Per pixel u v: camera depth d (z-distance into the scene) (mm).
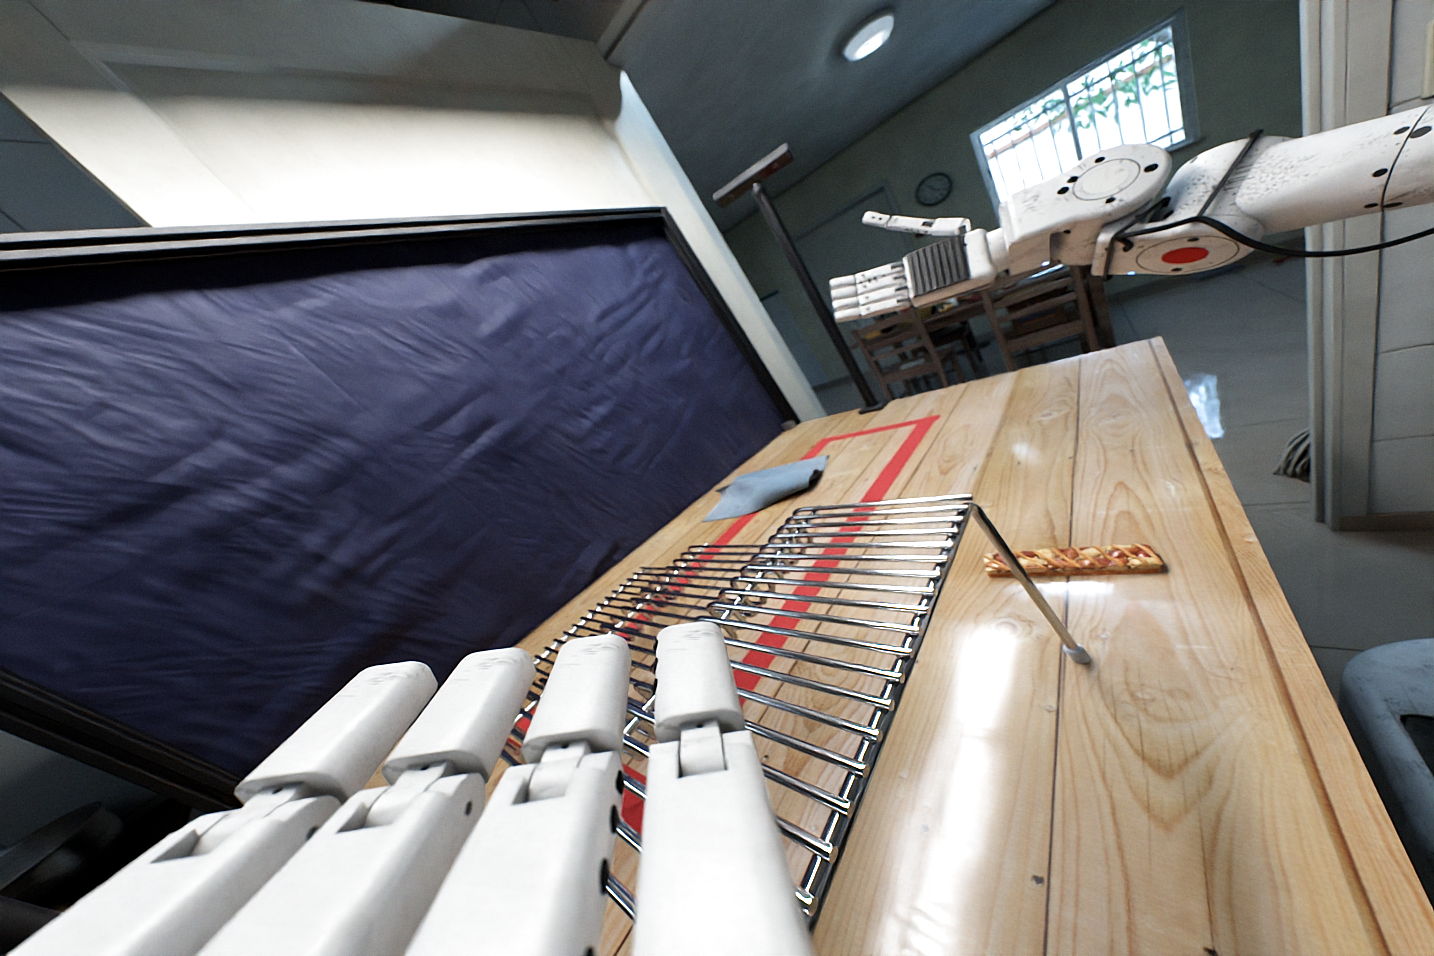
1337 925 161
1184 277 3546
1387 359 816
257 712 481
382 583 573
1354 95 646
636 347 938
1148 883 189
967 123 3506
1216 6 2675
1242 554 314
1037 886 202
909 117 3636
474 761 65
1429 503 930
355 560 558
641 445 907
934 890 215
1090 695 269
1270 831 189
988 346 4150
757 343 1304
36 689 384
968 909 204
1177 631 283
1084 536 394
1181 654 269
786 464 954
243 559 493
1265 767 208
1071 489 465
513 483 713
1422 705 475
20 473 405
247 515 498
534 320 784
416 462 621
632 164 1073
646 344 959
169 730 439
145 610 441
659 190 1112
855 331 2782
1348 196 311
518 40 905
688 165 2934
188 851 53
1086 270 2304
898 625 173
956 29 2702
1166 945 172
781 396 1235
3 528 394
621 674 81
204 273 506
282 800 60
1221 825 196
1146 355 709
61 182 744
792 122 2980
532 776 59
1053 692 279
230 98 627
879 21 2204
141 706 429
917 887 219
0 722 361
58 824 620
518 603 690
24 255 403
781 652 186
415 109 777
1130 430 524
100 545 429
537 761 67
